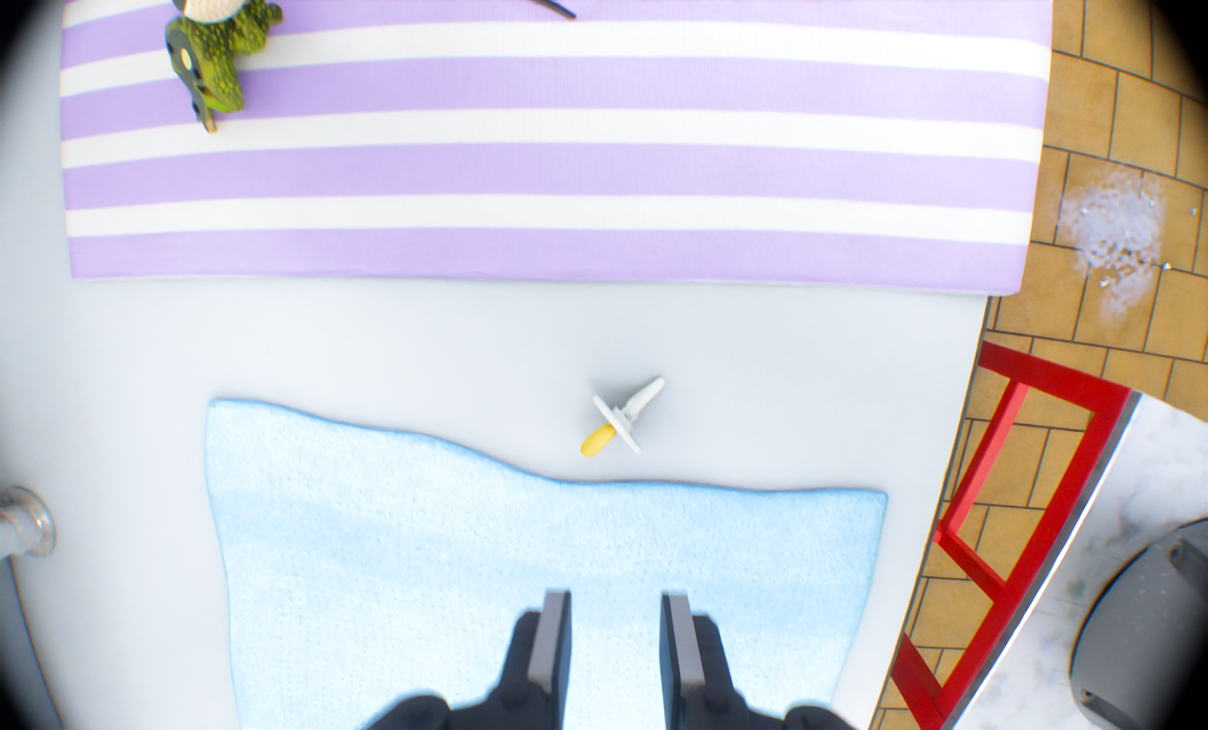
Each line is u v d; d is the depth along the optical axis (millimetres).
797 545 378
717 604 392
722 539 379
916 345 350
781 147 327
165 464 398
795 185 331
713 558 384
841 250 337
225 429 382
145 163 348
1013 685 490
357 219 348
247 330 372
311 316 367
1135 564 452
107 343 380
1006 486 1296
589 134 331
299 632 417
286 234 352
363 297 363
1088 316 1198
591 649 406
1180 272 1160
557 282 354
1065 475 486
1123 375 1221
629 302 354
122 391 388
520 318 360
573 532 384
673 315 354
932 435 362
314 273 357
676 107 325
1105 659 445
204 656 436
